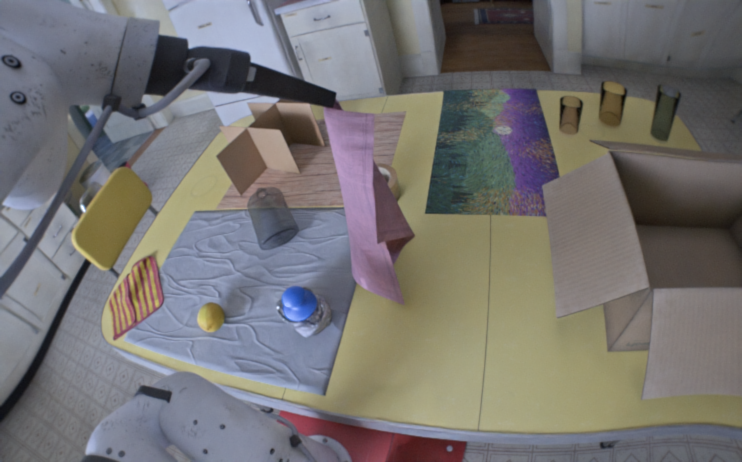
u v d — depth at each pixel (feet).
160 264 2.672
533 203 2.186
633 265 1.181
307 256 2.344
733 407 1.083
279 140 2.718
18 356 5.015
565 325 1.645
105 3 7.674
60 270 6.276
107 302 2.555
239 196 2.965
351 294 2.076
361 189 1.334
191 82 0.667
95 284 6.808
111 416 0.951
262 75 0.894
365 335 1.889
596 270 1.320
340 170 1.342
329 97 1.165
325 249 2.346
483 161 2.542
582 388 1.423
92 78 0.601
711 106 5.951
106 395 4.820
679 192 1.572
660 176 1.549
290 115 3.016
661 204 1.687
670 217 1.730
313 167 2.965
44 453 4.203
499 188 2.335
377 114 3.289
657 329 1.022
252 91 0.891
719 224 1.613
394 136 2.986
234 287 2.315
